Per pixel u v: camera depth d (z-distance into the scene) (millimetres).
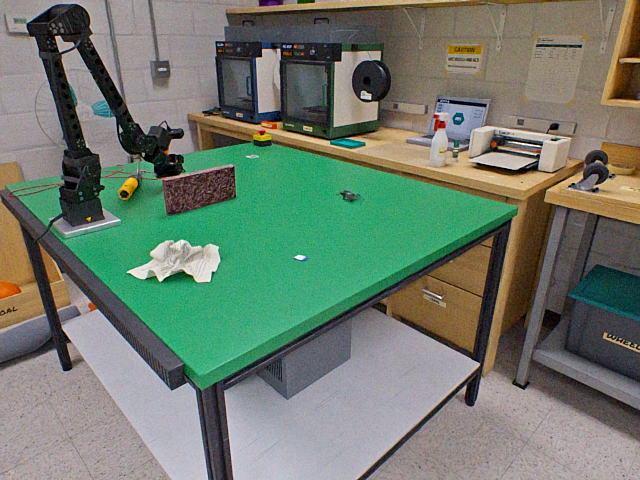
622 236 1990
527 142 1931
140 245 1202
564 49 1943
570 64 1943
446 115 1806
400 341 1867
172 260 1084
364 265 1105
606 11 1803
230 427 1448
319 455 1353
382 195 1603
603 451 1649
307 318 894
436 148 1832
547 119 2068
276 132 2530
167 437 1410
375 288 1035
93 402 1850
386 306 2533
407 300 2173
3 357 1997
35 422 1752
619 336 1694
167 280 1030
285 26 3120
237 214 1419
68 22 1138
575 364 1790
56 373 2008
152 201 1525
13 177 2496
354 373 1686
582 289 1782
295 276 1052
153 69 2853
